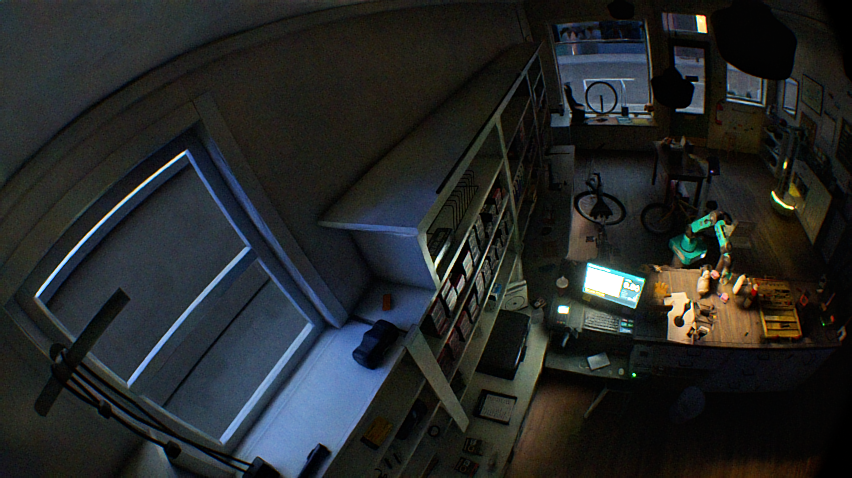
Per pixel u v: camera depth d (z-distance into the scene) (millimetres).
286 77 777
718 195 2674
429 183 865
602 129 4412
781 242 1546
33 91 139
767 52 266
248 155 718
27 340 238
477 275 1405
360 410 756
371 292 1136
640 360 1304
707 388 1266
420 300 1019
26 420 180
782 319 742
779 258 1476
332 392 832
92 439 326
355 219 850
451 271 1326
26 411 189
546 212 2719
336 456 656
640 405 1651
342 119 983
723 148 3037
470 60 1886
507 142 1745
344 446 682
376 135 1136
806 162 1100
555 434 1846
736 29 339
